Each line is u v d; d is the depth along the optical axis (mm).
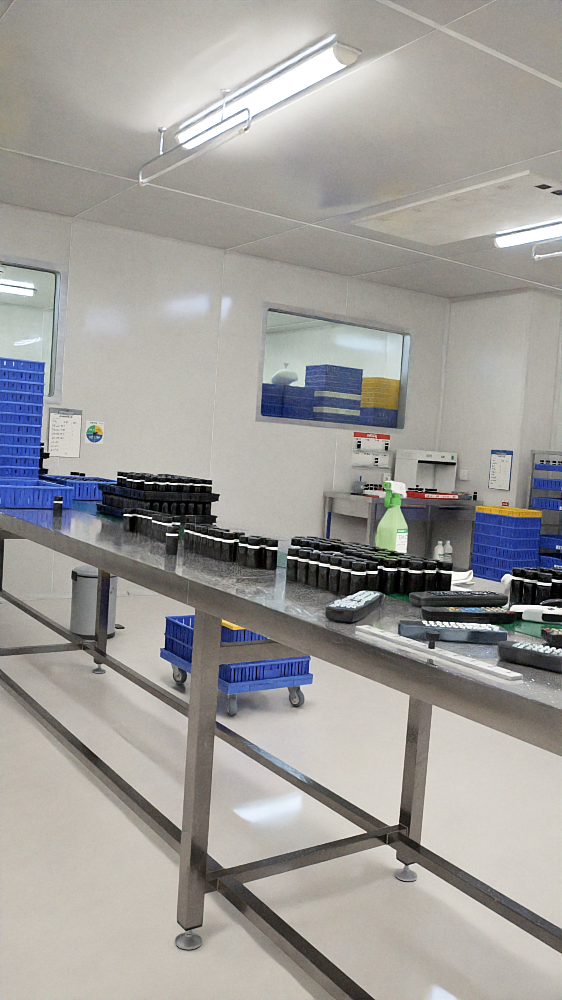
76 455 5625
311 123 3608
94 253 5582
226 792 2677
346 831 2456
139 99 3467
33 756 2858
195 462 6149
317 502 6800
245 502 6419
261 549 2012
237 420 6315
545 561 6403
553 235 4898
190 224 5446
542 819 2624
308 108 3448
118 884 2071
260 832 2413
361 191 4511
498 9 2569
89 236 5552
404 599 1694
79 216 5420
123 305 5730
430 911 2044
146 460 5930
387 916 2009
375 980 1755
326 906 2037
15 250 5292
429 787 2829
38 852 2200
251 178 4419
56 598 5621
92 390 5662
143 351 5843
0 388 3414
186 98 3428
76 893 2014
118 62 3127
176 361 5991
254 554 1982
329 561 1752
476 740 3341
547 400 6870
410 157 3939
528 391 6730
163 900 2013
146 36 2907
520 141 3636
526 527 6258
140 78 3259
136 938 1848
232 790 2696
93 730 3157
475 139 3654
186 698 3637
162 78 3247
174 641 3807
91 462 5704
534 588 1719
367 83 3171
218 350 6172
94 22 2827
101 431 5720
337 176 4291
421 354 7285
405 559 1771
